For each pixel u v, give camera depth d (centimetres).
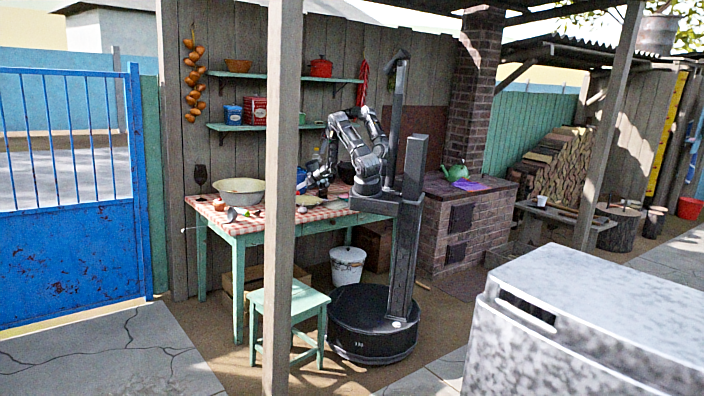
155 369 237.7
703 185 632.6
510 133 525.8
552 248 180.7
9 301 251.9
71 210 258.8
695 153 589.7
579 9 349.2
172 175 278.3
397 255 244.9
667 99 526.0
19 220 244.3
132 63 257.9
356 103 350.0
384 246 363.3
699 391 110.7
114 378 229.0
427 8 373.3
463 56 401.3
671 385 114.3
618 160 575.9
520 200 490.2
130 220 280.8
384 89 367.4
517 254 419.4
